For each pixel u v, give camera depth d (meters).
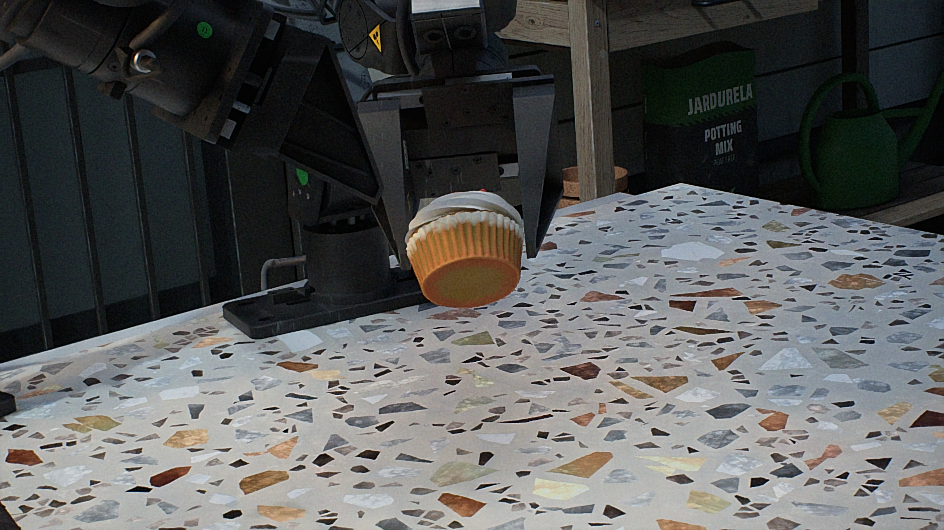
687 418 1.075
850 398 1.087
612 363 1.181
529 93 1.013
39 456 1.094
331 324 1.310
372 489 1.006
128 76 0.826
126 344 1.300
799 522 0.922
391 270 1.359
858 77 3.537
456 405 1.127
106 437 1.118
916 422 1.042
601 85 2.854
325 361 1.229
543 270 1.405
